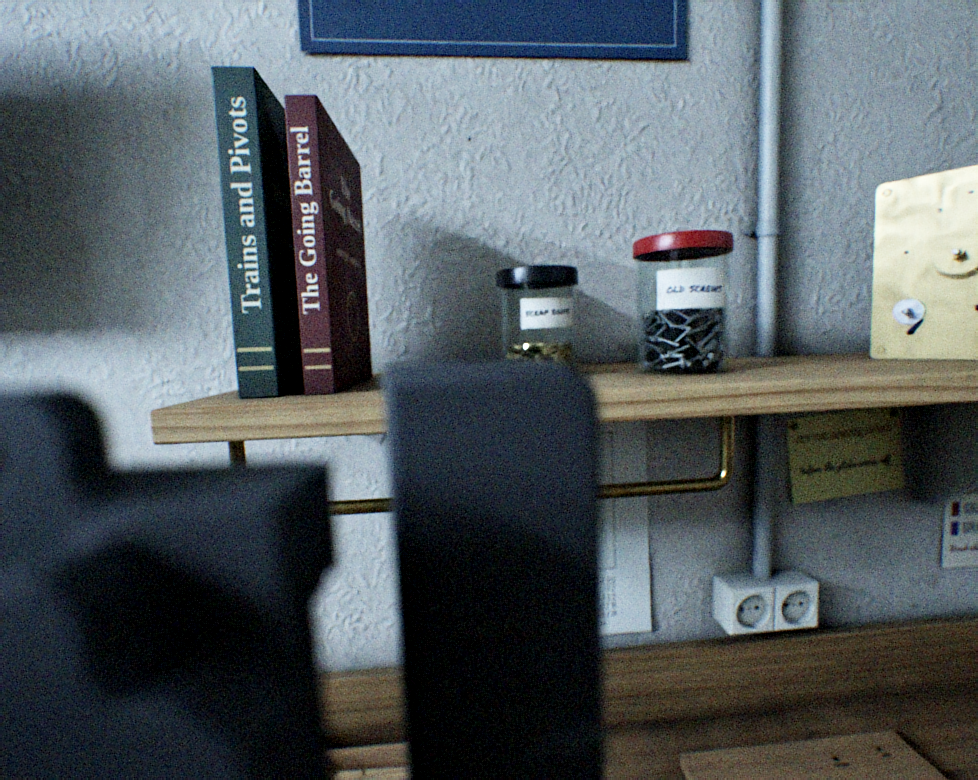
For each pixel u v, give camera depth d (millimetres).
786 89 573
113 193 524
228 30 519
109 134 518
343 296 386
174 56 517
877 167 591
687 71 562
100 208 524
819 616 642
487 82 545
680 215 577
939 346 456
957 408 582
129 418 547
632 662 598
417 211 552
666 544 614
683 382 345
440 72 540
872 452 624
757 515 601
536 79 549
